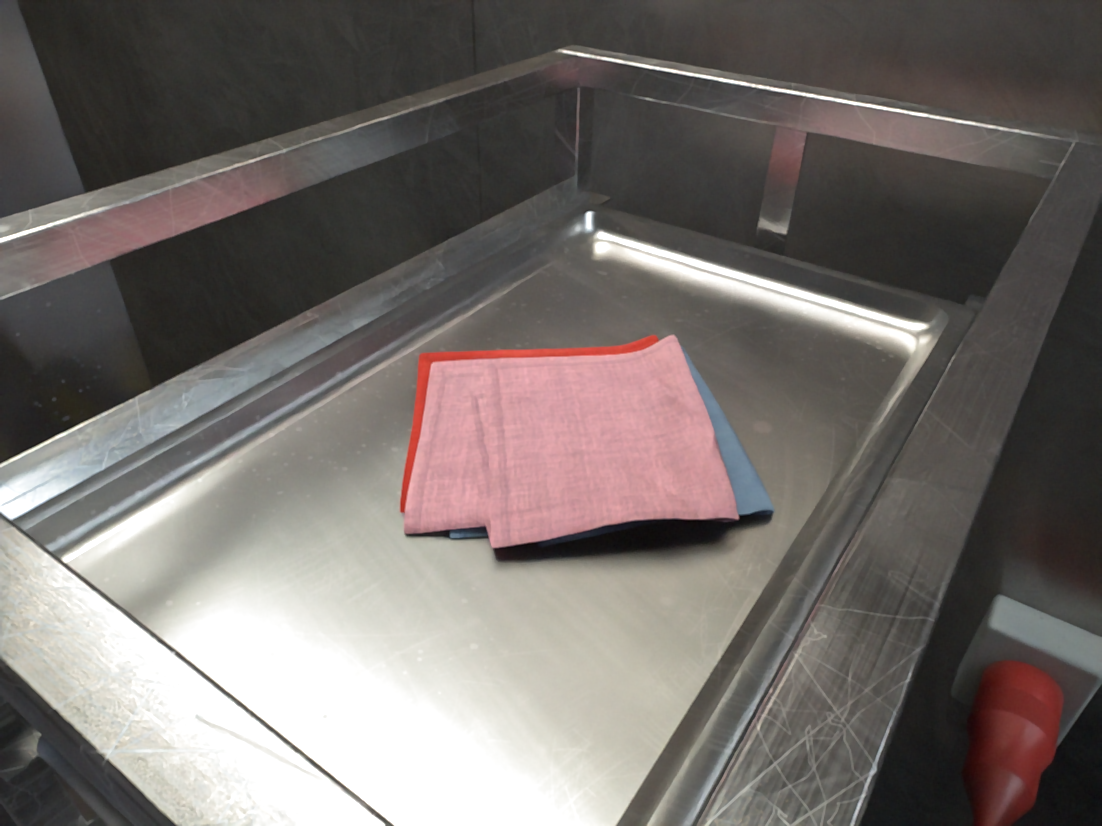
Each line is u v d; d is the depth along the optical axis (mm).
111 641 179
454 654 338
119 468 402
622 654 340
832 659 179
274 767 156
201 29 1086
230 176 421
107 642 179
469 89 551
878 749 162
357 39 933
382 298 551
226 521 400
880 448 427
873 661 178
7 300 619
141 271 1534
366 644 342
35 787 457
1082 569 737
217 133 1180
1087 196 409
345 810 149
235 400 450
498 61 835
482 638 345
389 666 333
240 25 1038
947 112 526
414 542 390
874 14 617
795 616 335
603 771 298
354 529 397
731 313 581
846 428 472
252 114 1111
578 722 314
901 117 530
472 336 548
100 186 1463
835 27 637
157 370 1715
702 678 331
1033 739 703
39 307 640
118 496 398
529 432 442
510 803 288
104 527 392
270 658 335
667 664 336
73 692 168
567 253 657
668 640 346
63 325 661
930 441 243
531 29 795
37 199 612
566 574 376
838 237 717
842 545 369
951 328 531
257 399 453
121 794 156
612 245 671
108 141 1370
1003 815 665
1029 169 503
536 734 310
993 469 234
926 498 222
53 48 1326
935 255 676
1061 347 655
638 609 360
